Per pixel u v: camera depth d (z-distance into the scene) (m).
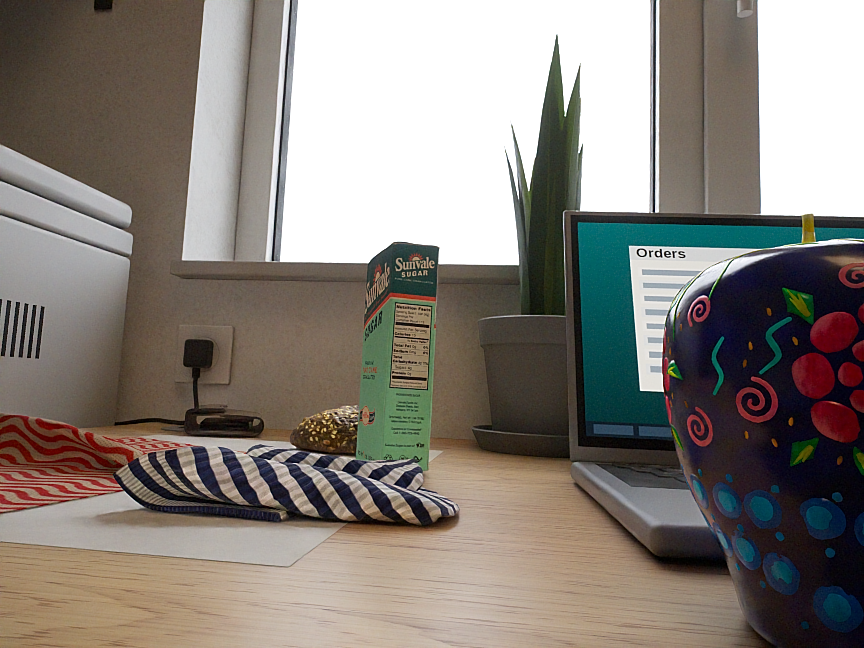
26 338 0.699
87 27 0.999
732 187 0.963
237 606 0.183
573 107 0.724
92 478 0.386
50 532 0.257
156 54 0.975
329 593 0.198
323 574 0.217
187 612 0.177
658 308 0.514
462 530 0.294
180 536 0.259
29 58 1.008
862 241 0.164
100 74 0.986
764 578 0.168
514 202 0.742
